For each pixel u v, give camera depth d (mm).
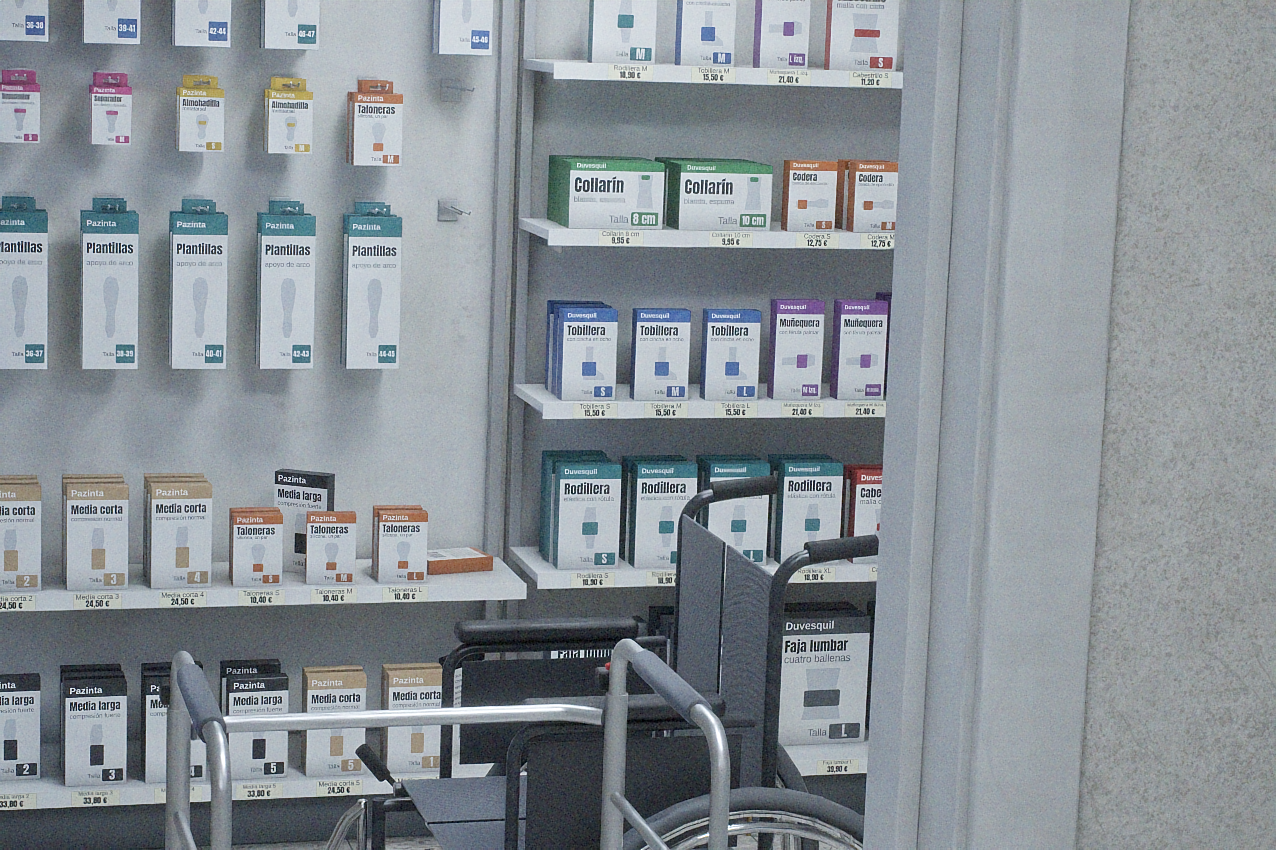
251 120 5288
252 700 5158
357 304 5262
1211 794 1290
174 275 5159
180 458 5359
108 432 5313
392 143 5222
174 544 5121
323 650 5500
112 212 5117
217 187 5292
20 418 5264
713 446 5650
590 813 3628
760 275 5617
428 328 5449
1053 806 1253
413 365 5453
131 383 5309
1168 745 1280
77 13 5168
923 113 1257
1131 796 1279
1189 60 1225
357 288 5257
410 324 5438
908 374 1278
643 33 5209
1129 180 1227
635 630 4055
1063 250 1209
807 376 5403
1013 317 1211
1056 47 1194
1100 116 1203
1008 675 1238
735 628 3806
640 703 3596
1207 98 1231
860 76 5294
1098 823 1276
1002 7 1198
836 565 5471
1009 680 1239
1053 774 1250
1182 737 1281
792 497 5438
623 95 5477
